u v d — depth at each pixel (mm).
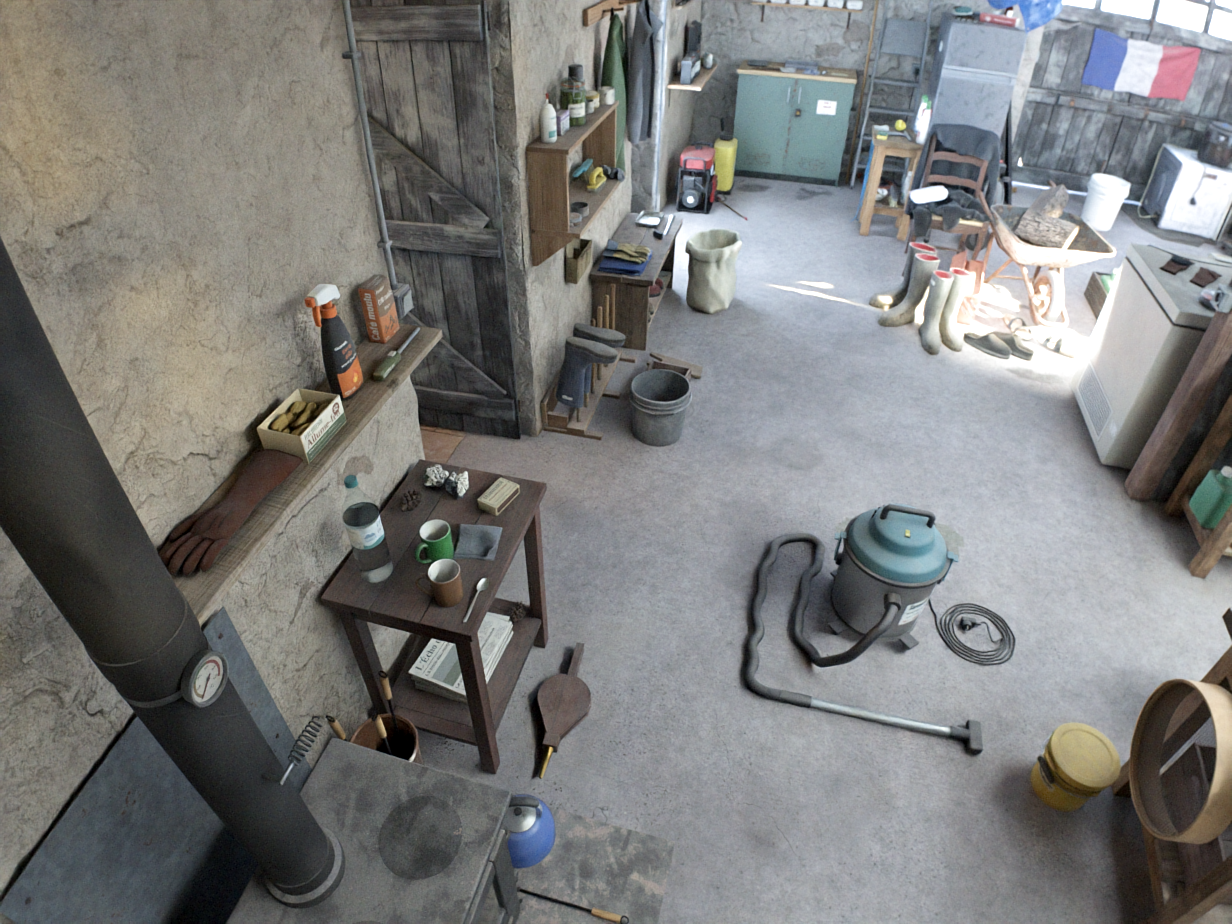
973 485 3215
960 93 5151
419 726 2156
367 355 1779
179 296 1239
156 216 1146
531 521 2165
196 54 1150
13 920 1005
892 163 6307
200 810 1465
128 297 1130
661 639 2598
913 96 5913
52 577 705
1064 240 4004
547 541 2973
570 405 3426
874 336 4221
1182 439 2880
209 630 1425
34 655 1048
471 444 3468
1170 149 5574
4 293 565
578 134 2794
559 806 2137
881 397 3743
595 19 3138
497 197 2723
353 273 1755
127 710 1261
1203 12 5006
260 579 1601
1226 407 2695
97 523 705
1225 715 1497
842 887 1937
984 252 5166
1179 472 2981
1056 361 4022
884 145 4883
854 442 3458
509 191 2745
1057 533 2975
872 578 2339
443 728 2151
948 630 2608
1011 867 1949
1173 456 2940
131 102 1048
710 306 4371
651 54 3842
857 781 2179
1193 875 1687
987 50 4914
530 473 3302
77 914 1145
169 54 1098
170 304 1220
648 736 2310
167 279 1203
